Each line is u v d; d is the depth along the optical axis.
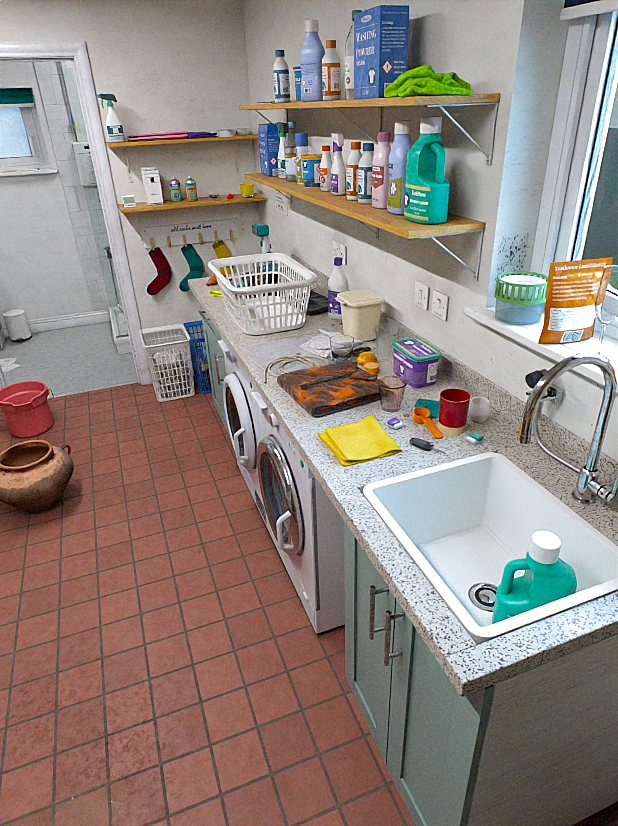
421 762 1.304
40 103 4.303
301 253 3.098
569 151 1.434
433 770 1.245
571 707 1.085
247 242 3.805
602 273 1.340
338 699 1.833
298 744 1.708
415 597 1.056
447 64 1.593
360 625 1.542
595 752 1.238
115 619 2.154
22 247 4.698
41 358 4.488
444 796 1.198
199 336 3.985
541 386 1.072
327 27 2.250
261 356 2.093
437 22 1.598
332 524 1.819
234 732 1.748
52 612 2.195
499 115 1.440
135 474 3.008
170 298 3.789
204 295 2.807
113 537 2.569
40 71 4.209
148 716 1.804
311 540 1.823
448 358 1.871
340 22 2.139
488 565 1.433
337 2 2.129
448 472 1.422
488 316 1.588
